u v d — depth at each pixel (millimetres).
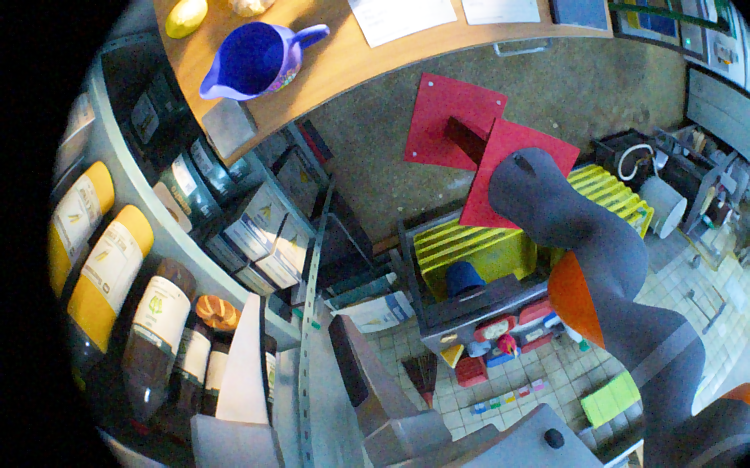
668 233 1108
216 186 429
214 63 135
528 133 558
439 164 1275
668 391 161
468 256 1263
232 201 607
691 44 580
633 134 1273
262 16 179
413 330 1485
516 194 562
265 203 577
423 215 1494
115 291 104
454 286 1163
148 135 245
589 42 874
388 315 1338
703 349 154
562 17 249
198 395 252
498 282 952
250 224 490
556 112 1186
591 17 242
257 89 230
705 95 820
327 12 213
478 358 1058
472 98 1059
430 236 1306
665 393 164
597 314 319
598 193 1156
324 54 258
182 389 218
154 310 180
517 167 567
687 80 965
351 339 68
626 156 1184
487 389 1093
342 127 1031
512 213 596
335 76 287
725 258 790
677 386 153
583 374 955
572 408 858
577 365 1001
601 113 1220
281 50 229
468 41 288
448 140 1191
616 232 358
